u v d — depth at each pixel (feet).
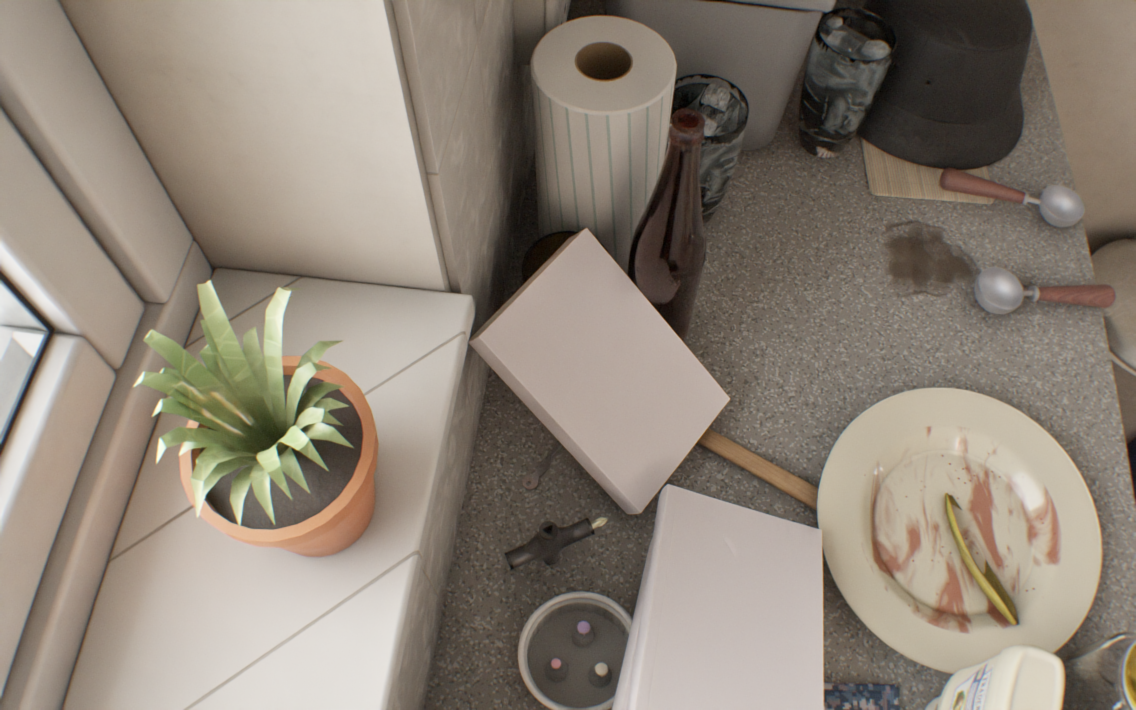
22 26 1.204
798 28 2.434
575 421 2.172
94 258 1.549
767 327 2.626
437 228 1.792
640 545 2.298
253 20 1.301
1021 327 2.635
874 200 2.872
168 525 1.661
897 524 2.305
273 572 1.621
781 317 2.644
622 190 2.315
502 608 2.214
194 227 1.838
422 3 1.368
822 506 2.270
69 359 1.524
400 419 1.780
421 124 1.521
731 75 2.643
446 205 1.739
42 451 1.452
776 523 2.172
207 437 1.291
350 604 1.594
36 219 1.364
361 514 1.560
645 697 1.749
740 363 2.566
